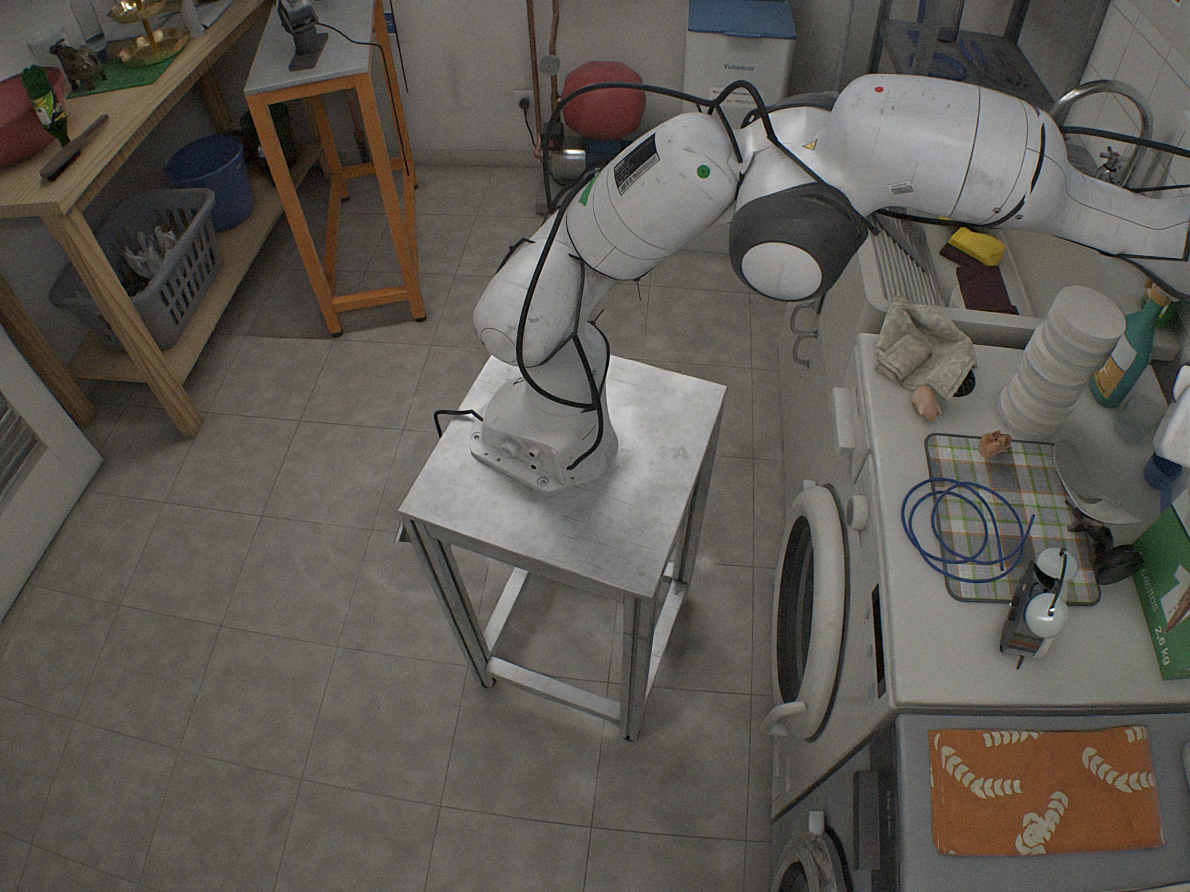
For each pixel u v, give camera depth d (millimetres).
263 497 2032
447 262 2601
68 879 1390
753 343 2332
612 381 1231
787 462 1909
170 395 2019
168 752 1593
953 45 1745
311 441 2146
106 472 2093
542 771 1584
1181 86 1090
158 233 2184
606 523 1073
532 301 803
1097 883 674
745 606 1810
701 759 1590
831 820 1033
